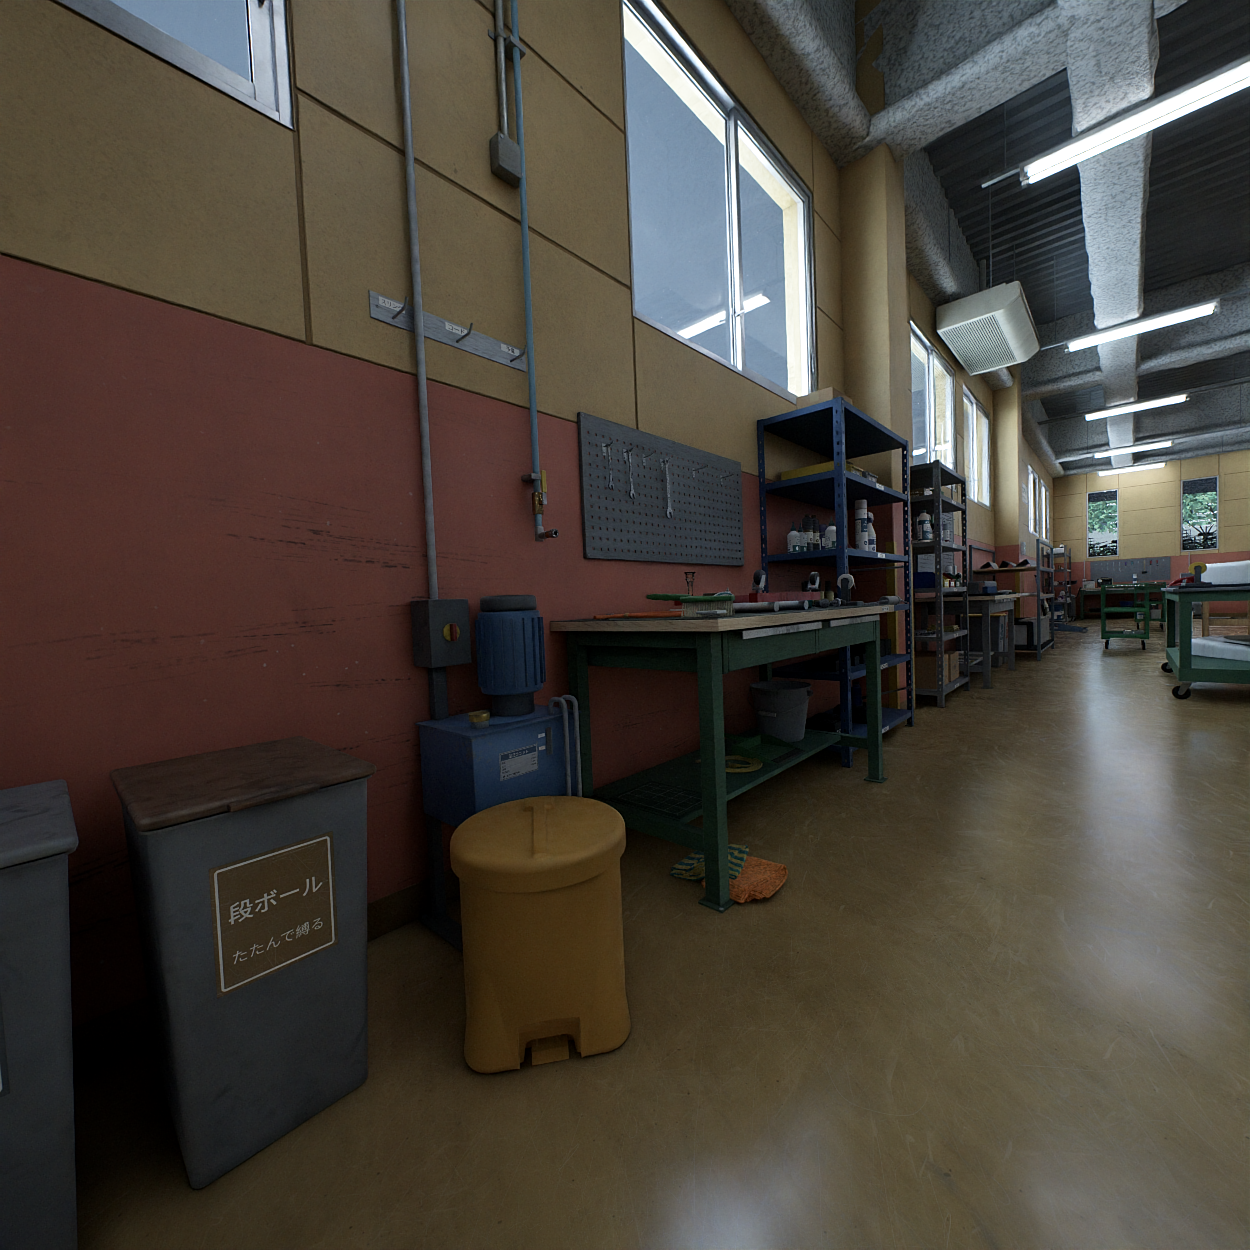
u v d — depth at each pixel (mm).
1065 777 2417
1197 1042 997
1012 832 1891
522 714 1533
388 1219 760
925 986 1168
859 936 1349
